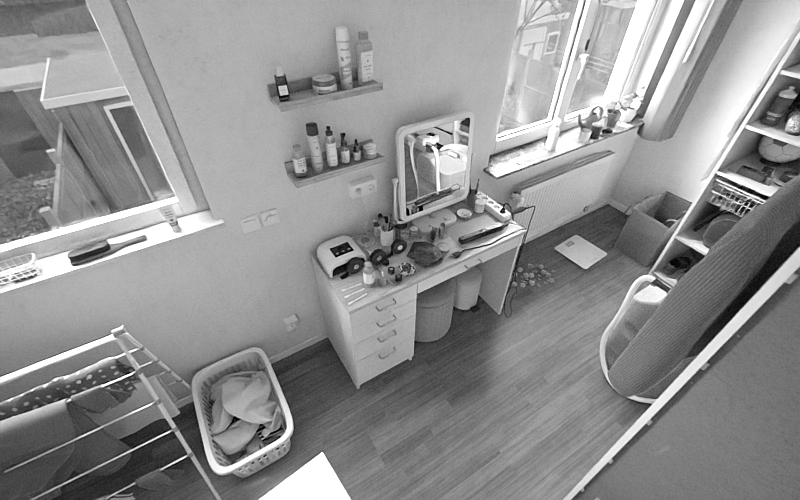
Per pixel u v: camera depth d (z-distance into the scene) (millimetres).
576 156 2905
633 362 1051
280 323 2249
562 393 2266
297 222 1897
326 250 1924
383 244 2072
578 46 2347
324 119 1659
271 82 1459
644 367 1019
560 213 3075
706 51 2471
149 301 1719
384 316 1944
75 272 1447
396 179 1910
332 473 1123
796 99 2205
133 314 1714
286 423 1997
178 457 2000
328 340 2530
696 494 1029
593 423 2138
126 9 1205
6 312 1433
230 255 1803
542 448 2040
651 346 984
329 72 1553
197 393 1985
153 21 1178
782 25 2285
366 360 2099
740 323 777
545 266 3045
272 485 1907
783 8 2257
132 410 1755
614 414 2175
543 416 2165
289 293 2147
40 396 1375
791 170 2326
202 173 1518
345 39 1422
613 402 2227
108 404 1413
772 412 796
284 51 1420
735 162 2394
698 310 856
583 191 3065
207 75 1335
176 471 1662
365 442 2059
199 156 1476
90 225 1471
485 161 2382
